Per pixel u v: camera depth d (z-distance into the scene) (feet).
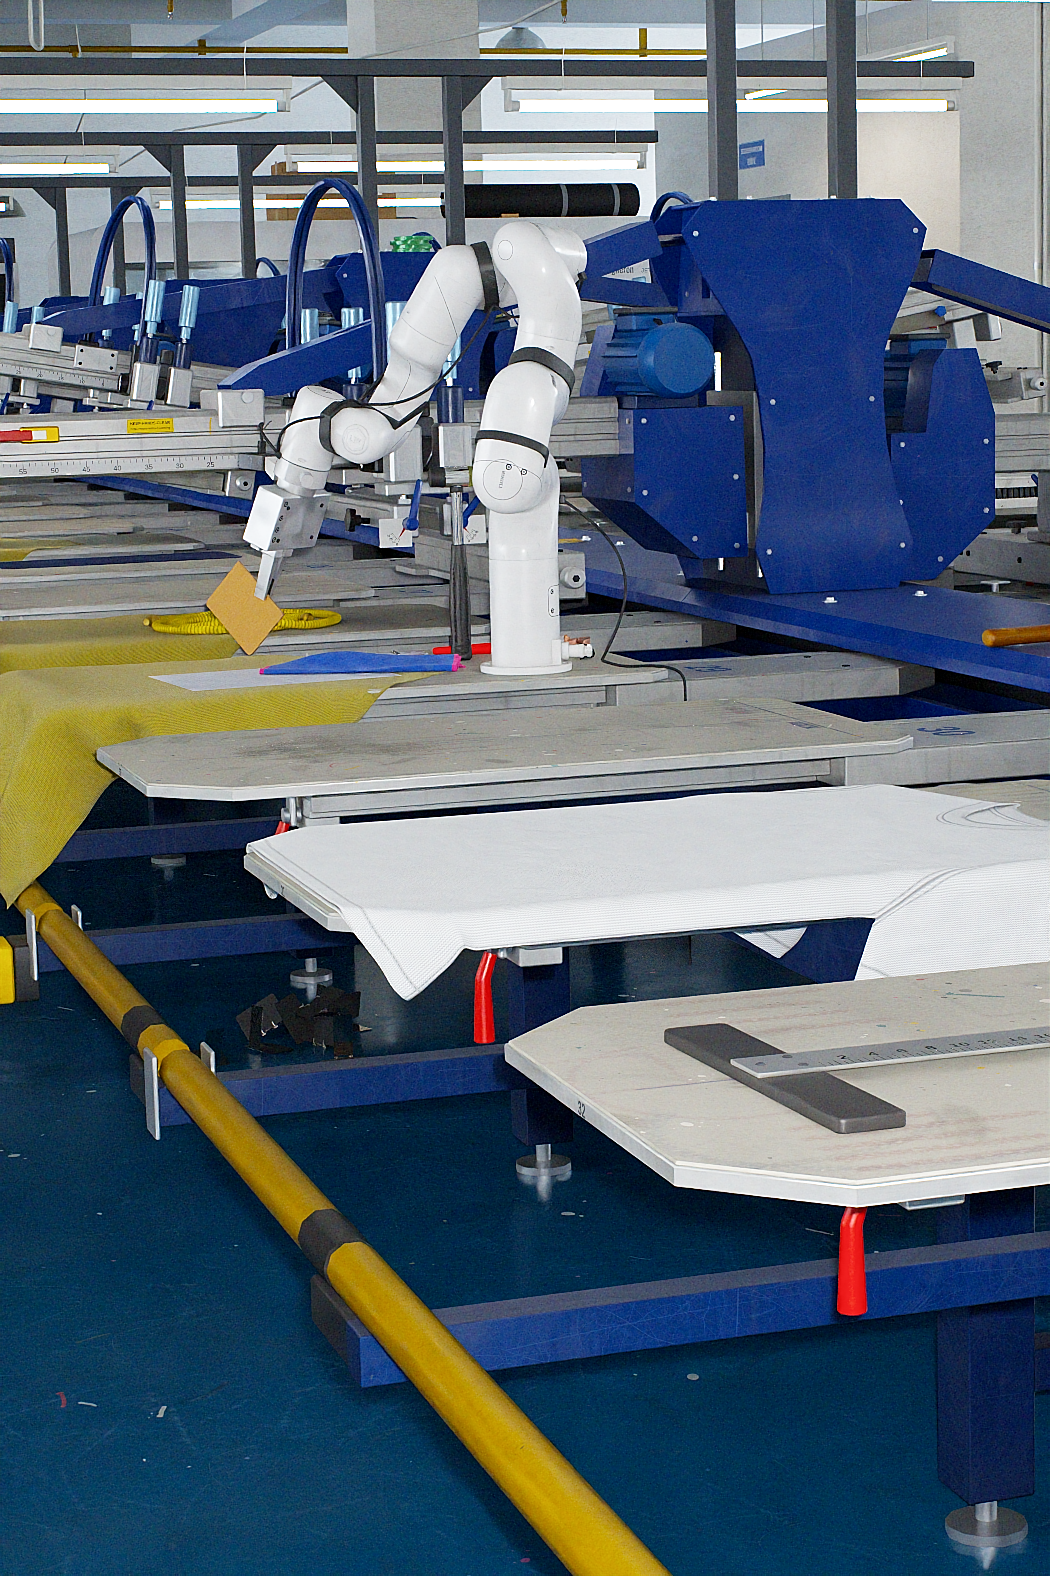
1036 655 12.766
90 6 64.531
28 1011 19.485
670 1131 5.498
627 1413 11.899
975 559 18.235
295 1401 12.133
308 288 23.351
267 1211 14.820
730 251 16.103
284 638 15.199
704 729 11.141
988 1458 10.450
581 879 8.016
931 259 16.669
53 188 37.893
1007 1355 10.418
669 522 16.095
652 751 10.582
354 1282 7.039
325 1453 11.553
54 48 68.343
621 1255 13.957
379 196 42.741
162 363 22.716
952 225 51.422
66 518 28.037
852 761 11.048
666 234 16.636
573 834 8.752
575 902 7.649
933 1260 7.453
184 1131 16.382
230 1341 12.889
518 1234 14.328
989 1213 10.320
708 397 16.883
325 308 31.211
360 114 23.415
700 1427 11.725
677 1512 10.882
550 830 8.835
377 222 23.571
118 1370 12.558
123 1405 12.139
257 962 20.854
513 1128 15.480
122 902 23.269
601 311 32.143
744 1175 5.231
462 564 13.725
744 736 10.916
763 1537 10.635
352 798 10.611
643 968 20.320
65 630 15.802
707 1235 14.233
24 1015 19.370
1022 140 30.031
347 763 10.479
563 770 10.315
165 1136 16.288
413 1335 6.611
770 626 15.421
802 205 16.250
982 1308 10.362
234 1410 12.048
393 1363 7.028
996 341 30.884
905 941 7.913
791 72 24.476
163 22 65.615
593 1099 5.745
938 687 14.417
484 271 13.148
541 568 13.105
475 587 19.047
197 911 22.813
